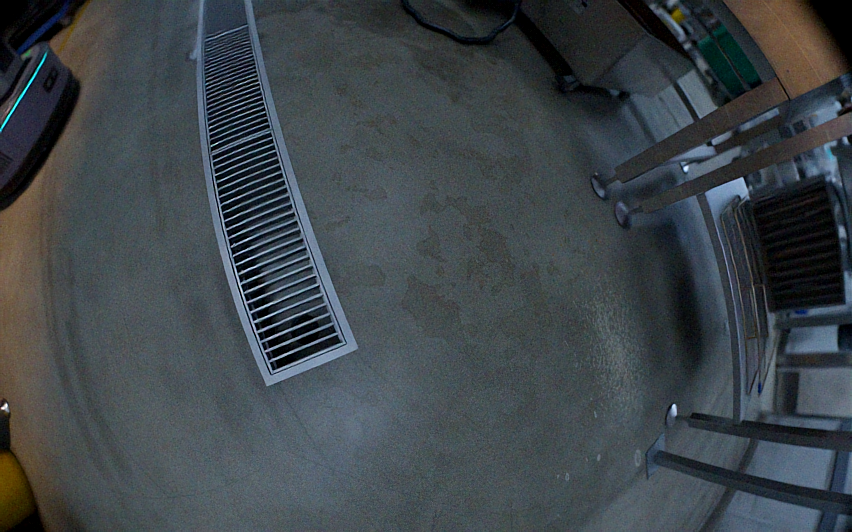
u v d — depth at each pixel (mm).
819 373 829
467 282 596
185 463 418
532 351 617
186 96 479
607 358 674
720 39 1080
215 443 443
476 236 611
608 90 850
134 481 369
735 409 472
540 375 617
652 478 708
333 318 528
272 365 503
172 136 468
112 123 414
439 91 636
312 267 540
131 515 345
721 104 1757
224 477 437
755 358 506
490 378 587
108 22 366
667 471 736
